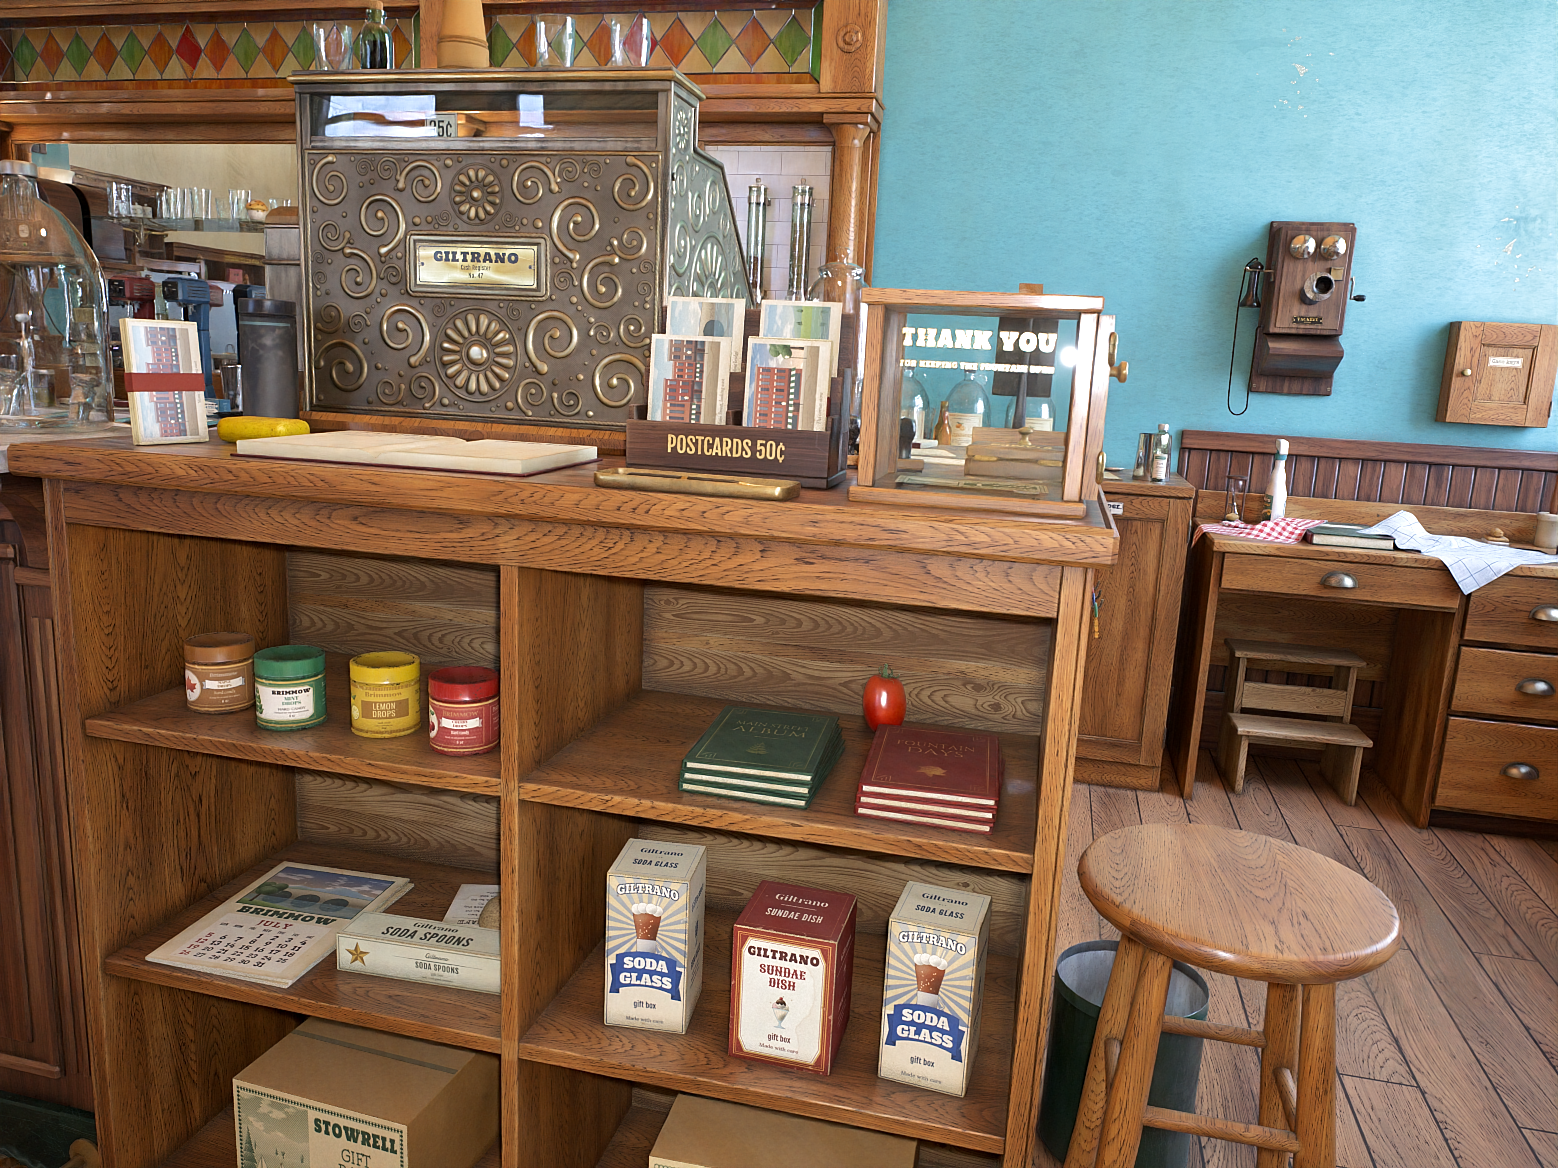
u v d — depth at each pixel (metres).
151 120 4.189
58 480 1.259
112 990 1.399
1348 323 3.458
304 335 1.513
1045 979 1.091
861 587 1.064
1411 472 3.488
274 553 1.623
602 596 1.379
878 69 3.510
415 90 1.413
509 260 1.427
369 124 4.036
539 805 1.254
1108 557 0.977
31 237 4.261
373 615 1.634
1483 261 3.342
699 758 1.191
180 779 1.481
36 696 1.403
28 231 4.257
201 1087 1.573
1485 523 3.432
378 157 1.446
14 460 1.232
